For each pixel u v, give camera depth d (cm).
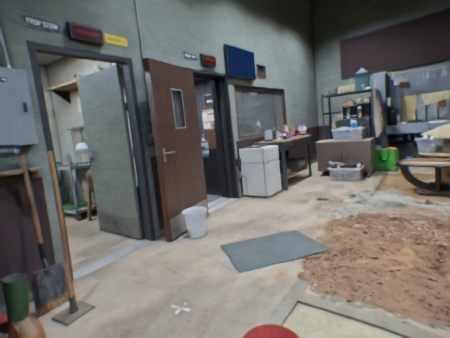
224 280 236.3
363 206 384.2
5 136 217.7
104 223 388.8
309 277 228.6
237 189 485.1
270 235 316.6
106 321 201.5
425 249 253.2
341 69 768.4
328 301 197.9
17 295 191.2
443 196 412.3
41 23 249.1
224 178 495.8
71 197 561.4
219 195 524.1
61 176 514.5
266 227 342.9
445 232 287.7
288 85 666.6
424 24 660.6
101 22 292.7
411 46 677.4
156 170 343.4
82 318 208.4
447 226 299.6
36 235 228.3
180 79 359.7
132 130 329.0
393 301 192.7
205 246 306.2
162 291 230.1
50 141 251.5
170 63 367.0
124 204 353.3
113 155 352.7
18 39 236.1
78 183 527.6
